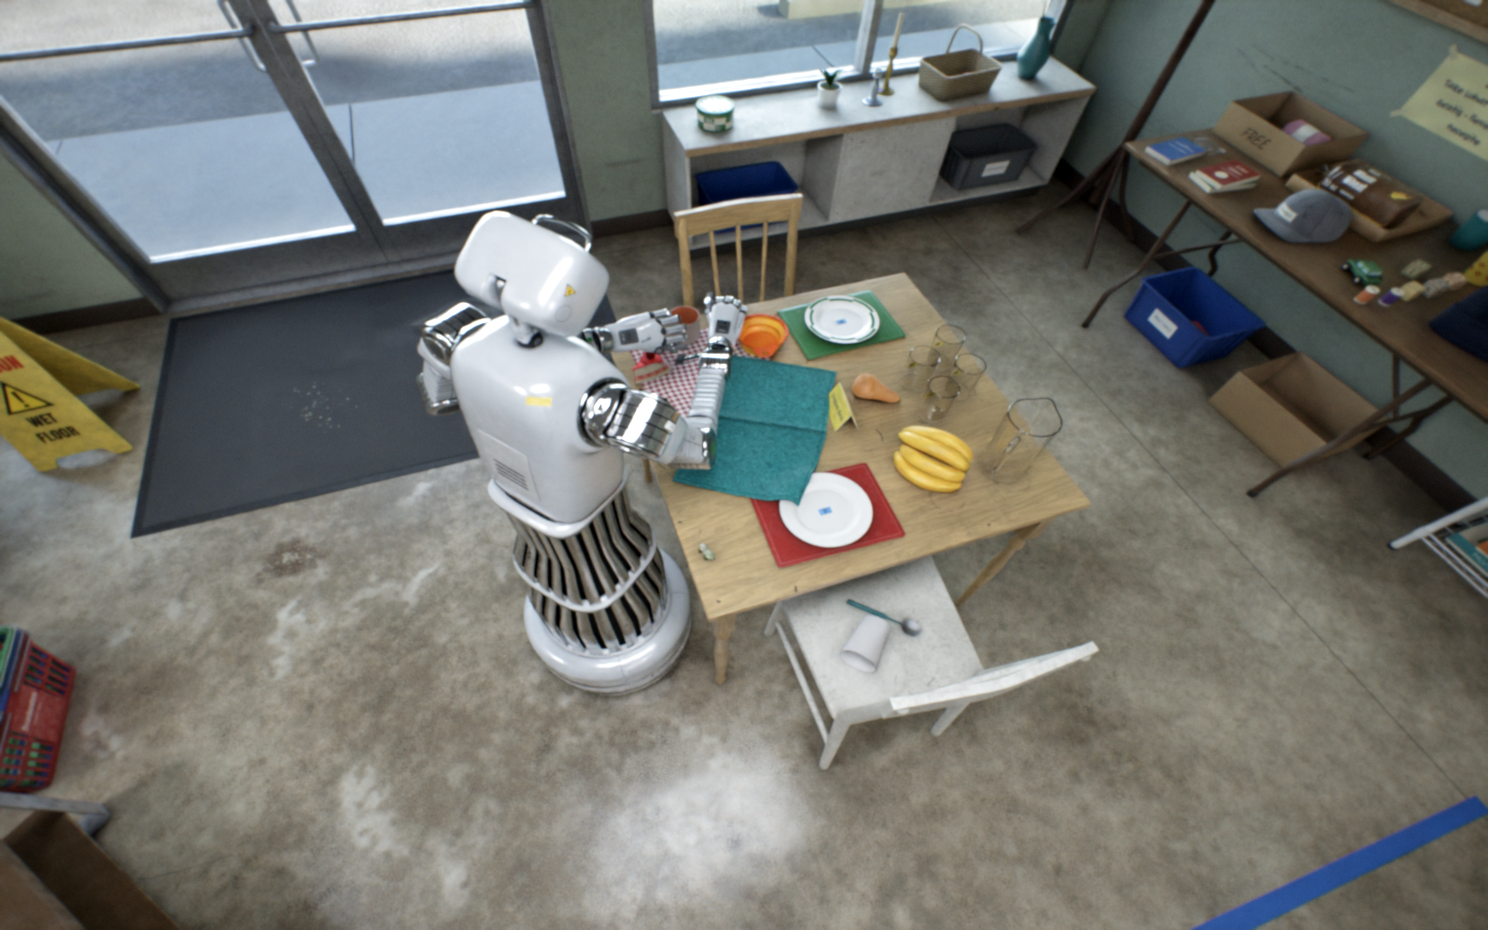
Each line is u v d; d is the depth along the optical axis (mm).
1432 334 1801
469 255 887
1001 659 2001
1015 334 2848
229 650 1971
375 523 2236
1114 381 2695
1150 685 1963
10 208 2324
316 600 2069
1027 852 1702
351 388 2587
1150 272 3118
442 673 1943
